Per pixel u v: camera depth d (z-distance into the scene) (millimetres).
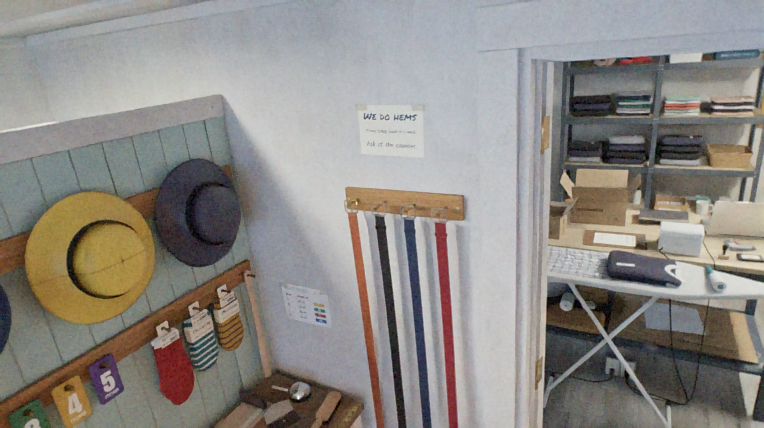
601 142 4014
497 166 1151
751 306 2843
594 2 938
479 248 1272
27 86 2004
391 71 1224
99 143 1224
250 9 1378
